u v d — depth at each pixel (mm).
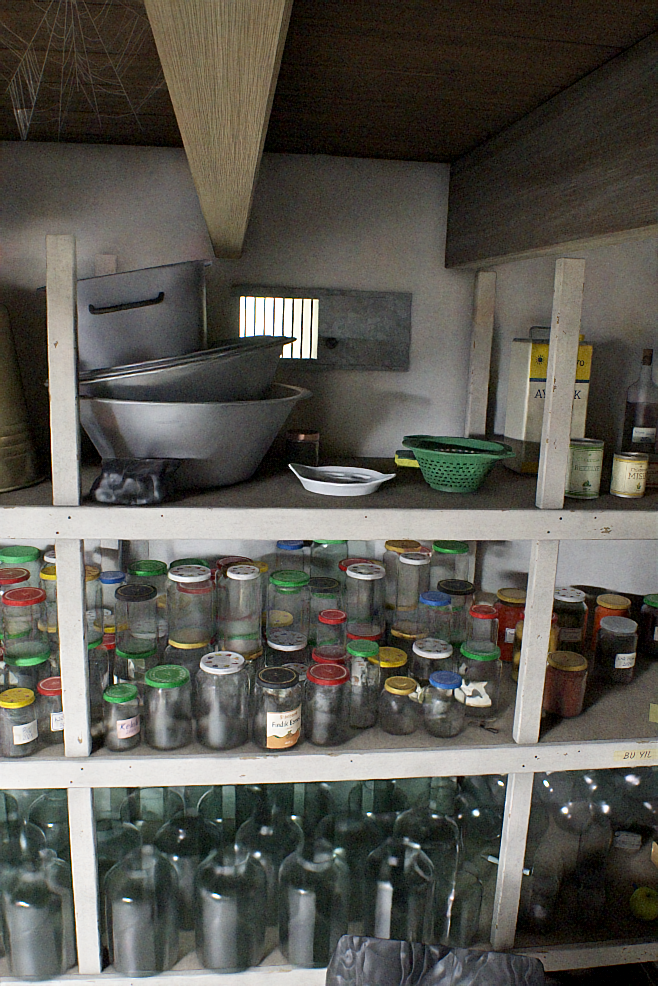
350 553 2008
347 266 1856
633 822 2144
